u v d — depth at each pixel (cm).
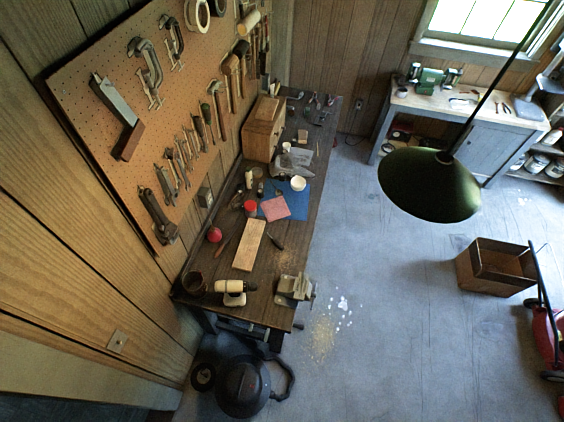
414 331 234.1
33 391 75.4
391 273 262.7
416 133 348.0
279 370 214.4
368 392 208.4
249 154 208.7
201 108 131.0
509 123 260.8
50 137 66.2
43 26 59.1
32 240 67.6
